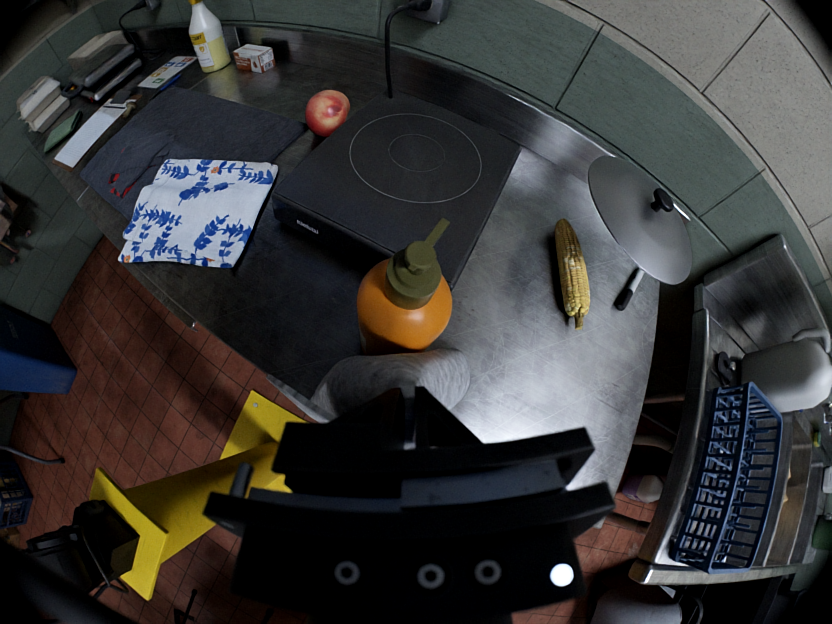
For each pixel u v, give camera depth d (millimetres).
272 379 192
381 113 439
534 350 405
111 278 1181
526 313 422
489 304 419
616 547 1056
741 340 493
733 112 236
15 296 698
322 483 71
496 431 361
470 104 522
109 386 1004
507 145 451
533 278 443
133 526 244
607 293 457
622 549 1052
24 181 567
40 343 784
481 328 405
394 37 459
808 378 248
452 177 406
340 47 502
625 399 397
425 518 53
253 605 790
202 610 711
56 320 1021
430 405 112
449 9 365
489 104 502
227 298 371
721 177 338
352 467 66
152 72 554
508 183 504
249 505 55
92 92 451
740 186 318
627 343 431
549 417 375
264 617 730
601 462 359
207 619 695
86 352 1023
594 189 323
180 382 1097
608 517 784
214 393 1113
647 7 204
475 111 532
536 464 63
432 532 50
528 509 52
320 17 455
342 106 433
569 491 53
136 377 1056
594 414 384
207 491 469
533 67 404
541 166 538
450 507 59
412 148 416
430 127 439
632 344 432
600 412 386
